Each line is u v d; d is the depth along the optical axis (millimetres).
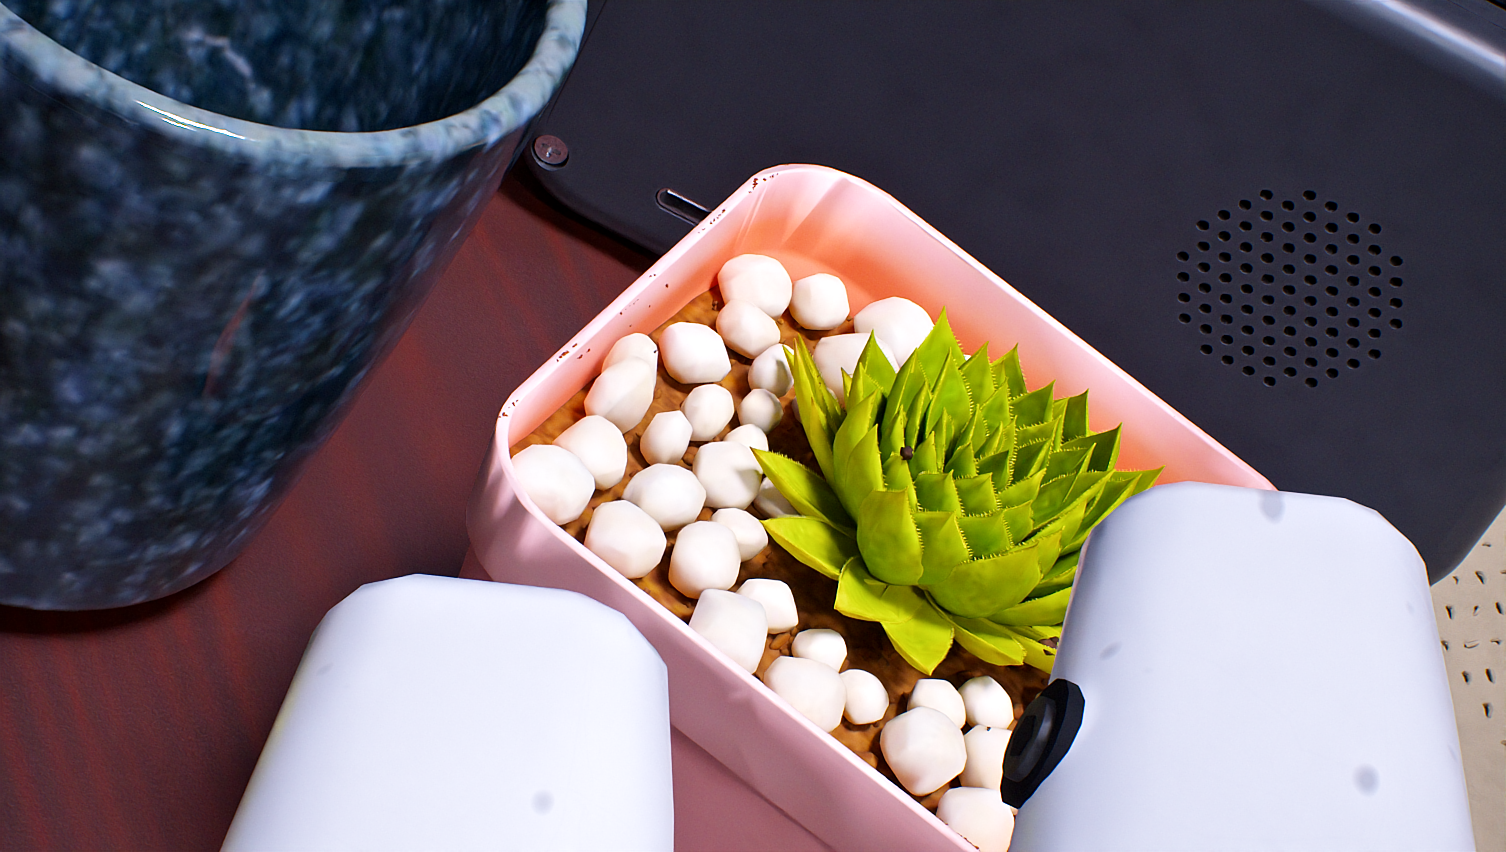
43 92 364
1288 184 493
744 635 362
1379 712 91
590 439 375
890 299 420
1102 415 419
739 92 503
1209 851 87
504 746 88
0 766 420
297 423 413
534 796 87
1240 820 88
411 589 92
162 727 434
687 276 406
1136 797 89
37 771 422
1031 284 510
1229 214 499
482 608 91
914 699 373
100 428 399
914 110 499
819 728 358
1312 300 504
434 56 431
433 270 405
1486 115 481
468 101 421
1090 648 93
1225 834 87
